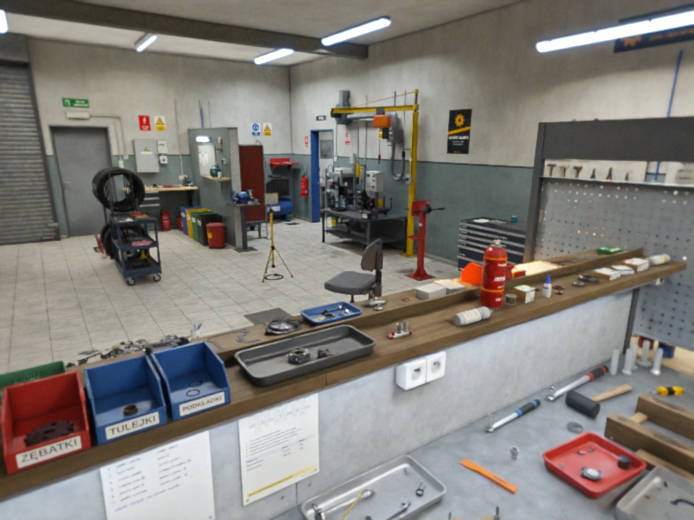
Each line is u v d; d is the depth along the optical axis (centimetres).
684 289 197.2
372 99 803.7
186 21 632.3
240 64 976.0
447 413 150.2
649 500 126.6
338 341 113.1
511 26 561.8
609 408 168.9
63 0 557.0
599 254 202.0
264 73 1008.0
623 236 214.1
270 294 564.5
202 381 94.5
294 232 941.9
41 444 71.1
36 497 86.9
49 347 422.1
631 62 459.5
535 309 136.9
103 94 854.0
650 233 204.7
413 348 111.5
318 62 932.1
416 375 132.7
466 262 606.9
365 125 827.4
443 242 707.5
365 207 784.1
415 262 714.4
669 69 434.5
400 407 137.0
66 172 862.4
